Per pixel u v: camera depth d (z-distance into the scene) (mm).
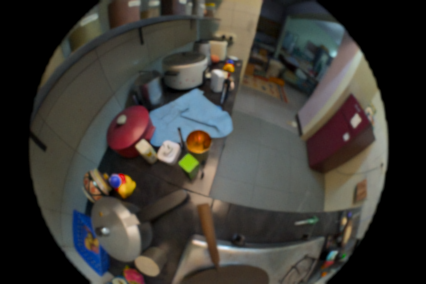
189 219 322
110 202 203
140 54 389
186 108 501
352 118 489
